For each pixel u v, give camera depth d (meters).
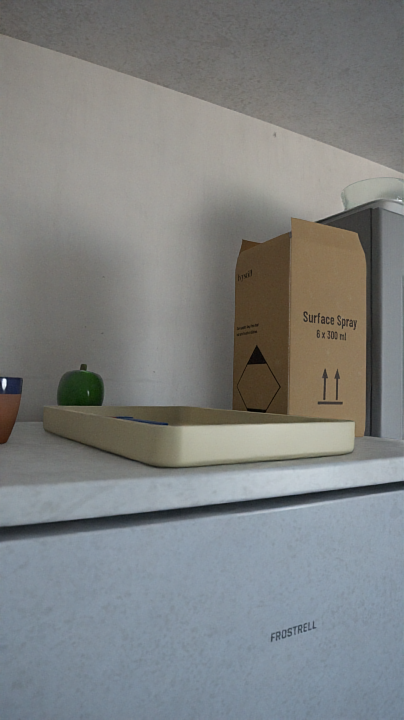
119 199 0.928
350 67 0.909
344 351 0.630
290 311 0.596
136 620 0.319
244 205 1.077
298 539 0.391
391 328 0.827
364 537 0.430
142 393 0.939
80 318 0.883
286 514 0.386
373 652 0.433
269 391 0.620
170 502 0.337
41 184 0.855
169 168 0.985
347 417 0.631
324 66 0.909
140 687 0.319
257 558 0.370
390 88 0.969
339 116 1.083
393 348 0.828
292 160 1.153
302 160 1.169
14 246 0.828
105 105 0.919
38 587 0.289
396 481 0.459
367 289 0.838
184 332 0.990
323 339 0.614
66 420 0.539
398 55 0.867
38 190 0.852
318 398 0.608
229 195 1.057
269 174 1.116
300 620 0.390
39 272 0.849
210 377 1.017
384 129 1.129
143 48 0.867
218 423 0.673
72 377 0.729
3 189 0.822
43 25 0.806
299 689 0.388
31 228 0.844
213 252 1.032
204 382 1.010
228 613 0.356
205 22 0.800
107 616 0.309
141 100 0.958
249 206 1.084
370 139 1.180
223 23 0.802
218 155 1.047
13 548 0.282
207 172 1.031
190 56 0.889
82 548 0.303
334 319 0.624
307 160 1.178
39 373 0.843
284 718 0.379
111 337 0.912
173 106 0.995
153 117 0.970
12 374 0.820
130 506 0.322
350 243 0.650
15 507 0.286
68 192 0.879
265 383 0.628
